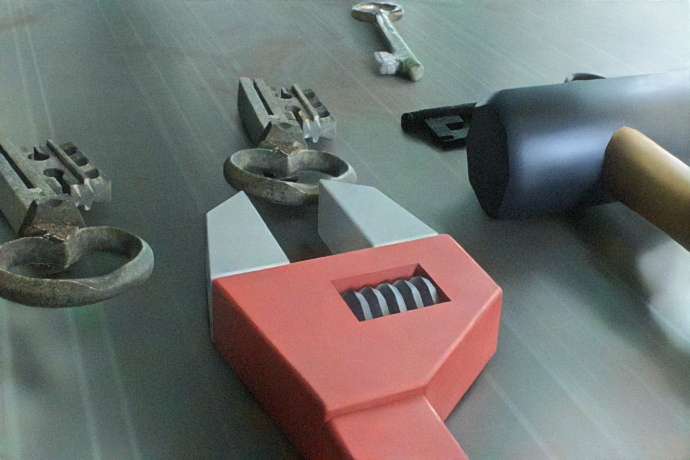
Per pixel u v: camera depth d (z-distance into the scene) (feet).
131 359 0.920
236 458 0.806
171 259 1.092
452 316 0.879
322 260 0.952
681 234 1.073
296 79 1.660
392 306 0.897
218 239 0.976
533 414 0.881
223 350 0.914
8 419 0.834
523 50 1.887
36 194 1.076
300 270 0.933
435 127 1.448
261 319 0.855
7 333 0.947
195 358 0.928
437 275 0.941
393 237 1.005
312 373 0.791
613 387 0.924
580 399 0.905
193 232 1.152
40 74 1.610
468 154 1.249
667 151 1.230
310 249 1.131
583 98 1.202
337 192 1.089
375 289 0.911
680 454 0.843
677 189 1.084
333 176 1.255
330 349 0.822
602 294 1.077
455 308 0.891
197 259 1.095
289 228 1.174
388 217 1.043
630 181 1.147
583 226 1.224
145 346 0.940
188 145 1.381
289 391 0.805
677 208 1.075
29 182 1.116
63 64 1.661
